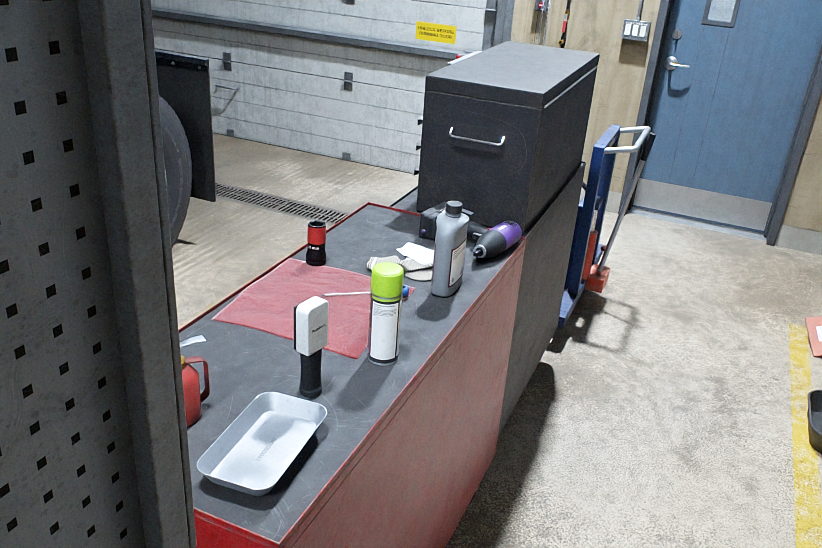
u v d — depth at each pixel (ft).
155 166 2.213
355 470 4.384
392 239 7.063
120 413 2.403
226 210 15.735
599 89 16.178
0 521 2.047
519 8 16.208
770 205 16.165
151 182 2.087
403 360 5.214
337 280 6.229
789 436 9.990
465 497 7.479
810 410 10.019
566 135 8.457
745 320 12.847
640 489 8.874
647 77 15.652
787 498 8.900
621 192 16.844
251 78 19.438
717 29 15.288
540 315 9.444
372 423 4.566
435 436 5.866
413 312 5.833
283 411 4.533
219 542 3.838
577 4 15.698
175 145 12.356
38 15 1.787
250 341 5.306
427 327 5.641
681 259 14.988
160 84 13.232
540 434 9.684
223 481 3.870
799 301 13.639
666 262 14.809
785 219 15.658
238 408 4.612
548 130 7.530
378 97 18.174
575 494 8.726
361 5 17.446
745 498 8.853
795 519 8.590
